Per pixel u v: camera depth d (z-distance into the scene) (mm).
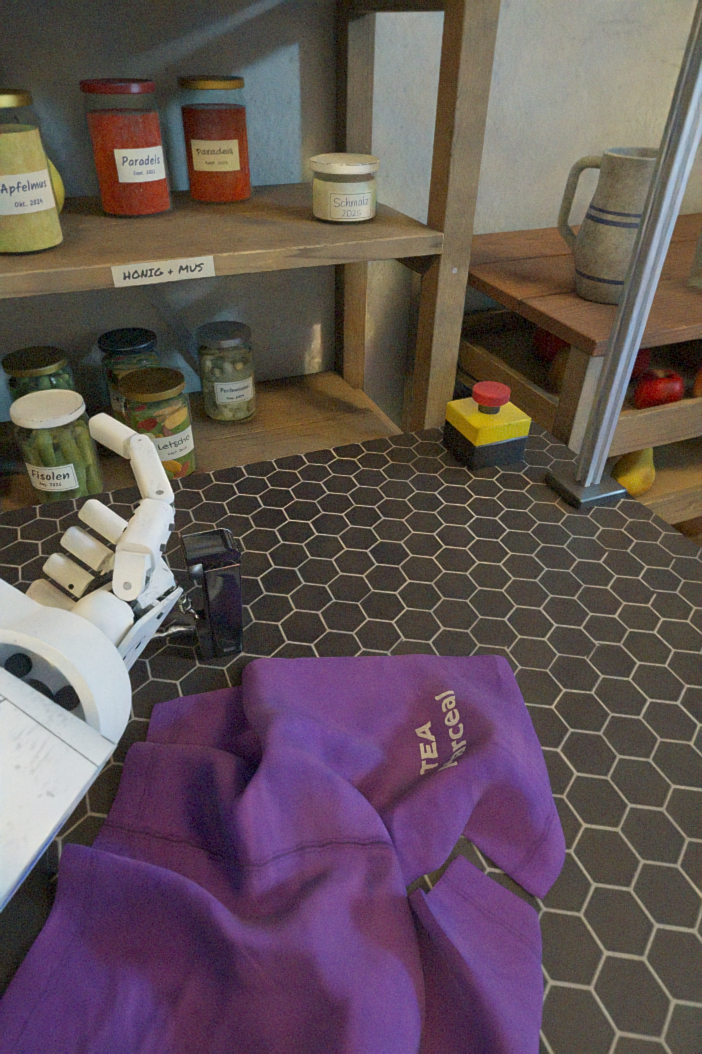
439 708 465
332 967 311
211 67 921
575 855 394
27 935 352
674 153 508
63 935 352
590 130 1188
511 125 1128
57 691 252
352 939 331
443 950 321
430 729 458
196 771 412
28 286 657
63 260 683
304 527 647
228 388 1023
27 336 1025
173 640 526
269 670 485
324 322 1201
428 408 936
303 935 319
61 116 888
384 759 437
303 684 485
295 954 316
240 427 1063
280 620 546
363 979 309
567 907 371
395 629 539
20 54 837
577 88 1136
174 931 344
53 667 255
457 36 688
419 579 588
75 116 894
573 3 1055
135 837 397
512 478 722
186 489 696
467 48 690
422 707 473
